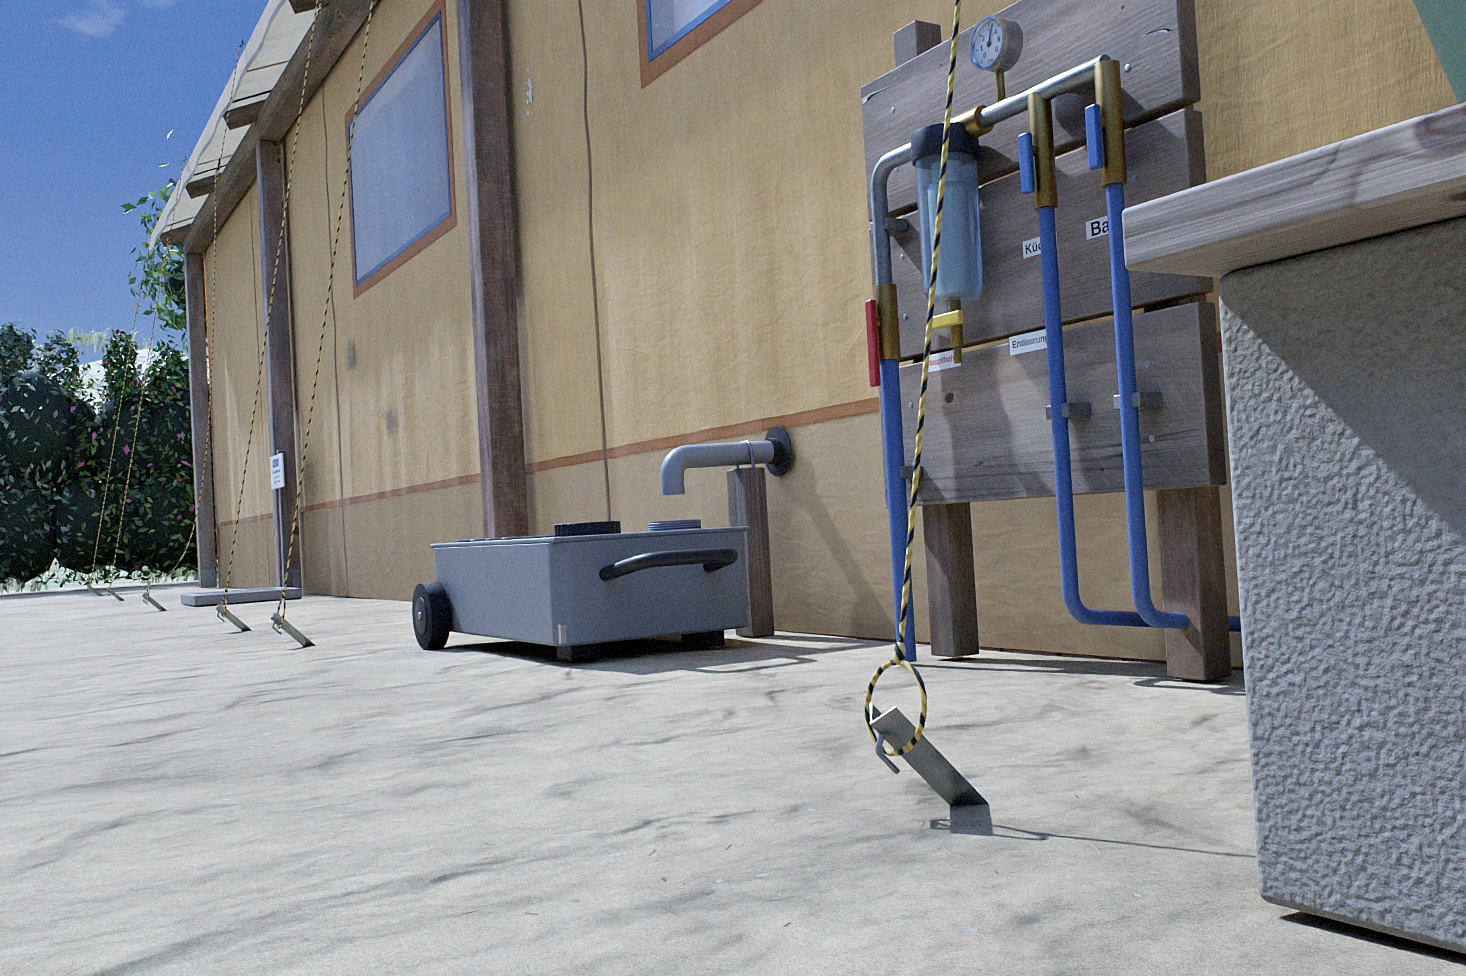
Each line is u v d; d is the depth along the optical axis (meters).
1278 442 0.579
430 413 3.959
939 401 1.645
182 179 6.420
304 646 2.573
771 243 2.248
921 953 0.566
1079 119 1.421
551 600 1.874
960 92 1.590
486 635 2.123
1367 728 0.546
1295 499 0.572
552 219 3.074
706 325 2.440
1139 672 1.459
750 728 1.226
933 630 1.715
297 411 5.598
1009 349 1.531
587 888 0.705
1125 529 1.571
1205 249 0.551
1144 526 1.325
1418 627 0.525
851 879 0.690
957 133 1.513
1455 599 0.511
